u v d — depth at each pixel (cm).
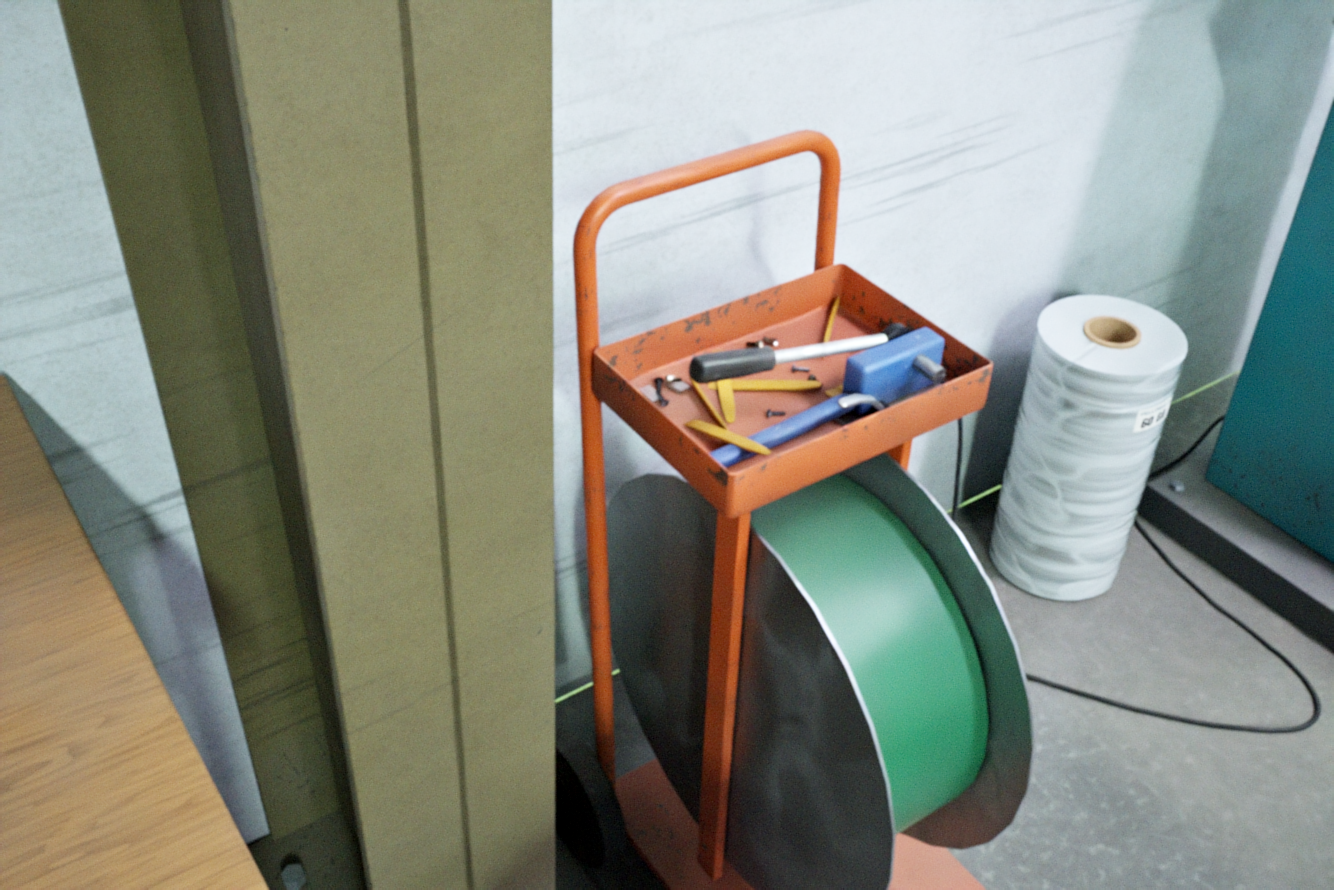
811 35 177.8
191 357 148.4
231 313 148.3
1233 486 253.4
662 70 166.9
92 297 140.4
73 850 93.2
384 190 93.3
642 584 177.3
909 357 148.8
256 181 87.7
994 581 246.7
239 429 156.8
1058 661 231.5
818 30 178.0
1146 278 258.1
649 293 185.6
